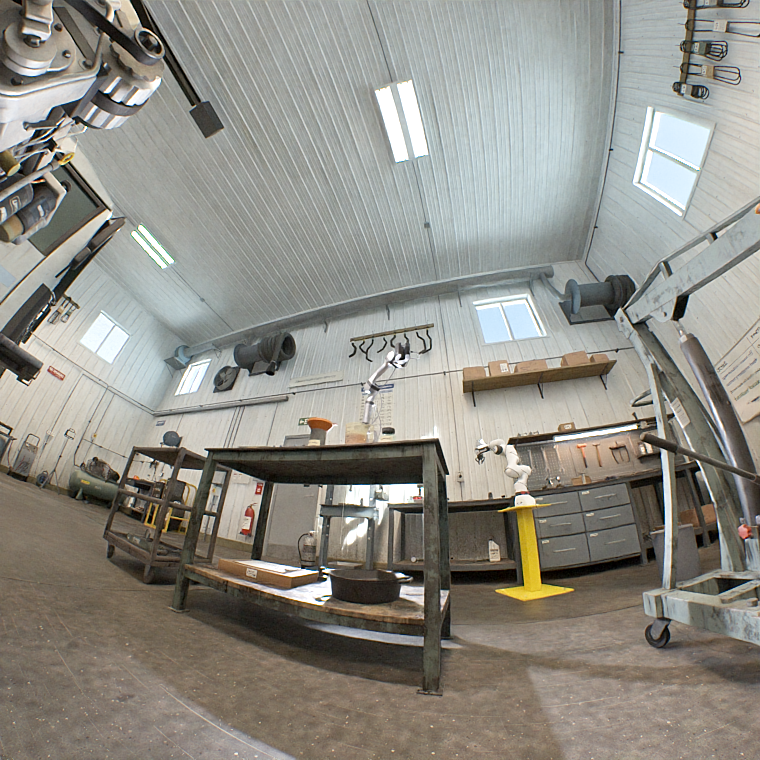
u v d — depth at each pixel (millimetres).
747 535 374
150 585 1040
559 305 4345
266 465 1464
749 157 870
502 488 3131
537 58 2050
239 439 4928
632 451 2716
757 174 868
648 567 1509
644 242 2821
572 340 3920
